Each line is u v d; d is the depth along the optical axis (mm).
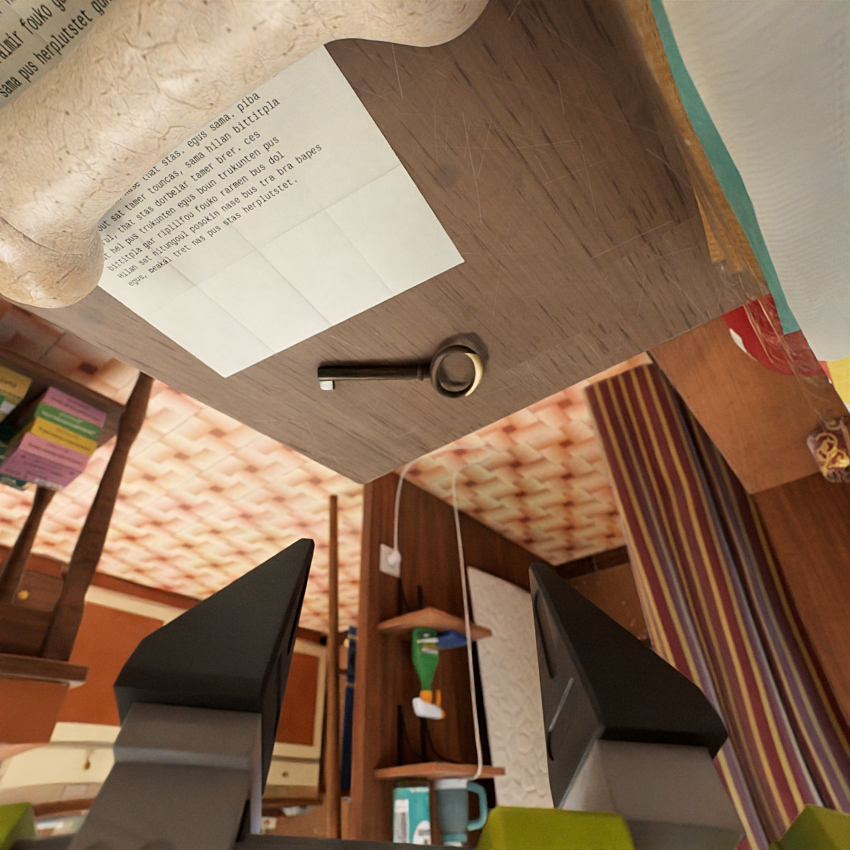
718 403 694
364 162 181
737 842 97
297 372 261
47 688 949
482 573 1968
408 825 1297
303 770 2950
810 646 978
